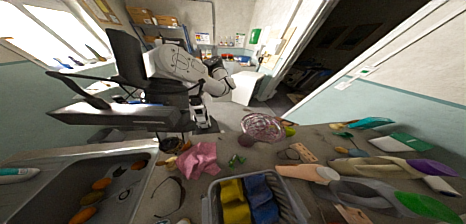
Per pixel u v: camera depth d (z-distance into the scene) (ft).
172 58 0.445
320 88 3.314
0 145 2.213
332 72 6.942
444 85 1.569
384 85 2.112
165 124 0.349
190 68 0.547
